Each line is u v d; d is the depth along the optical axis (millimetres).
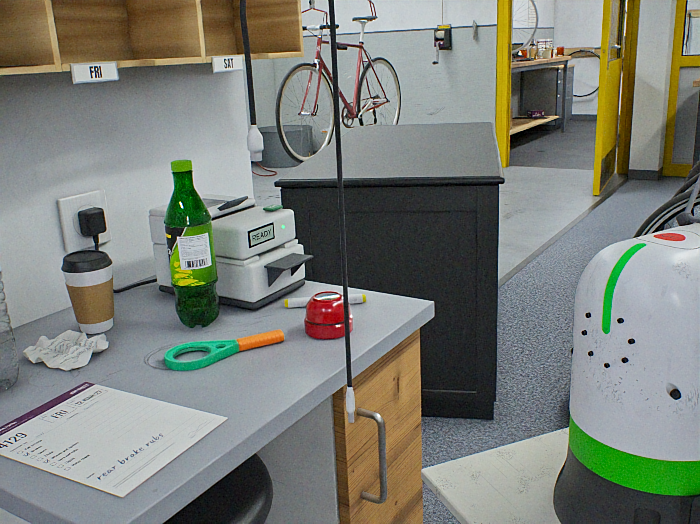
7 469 660
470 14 6259
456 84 6504
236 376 827
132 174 1166
